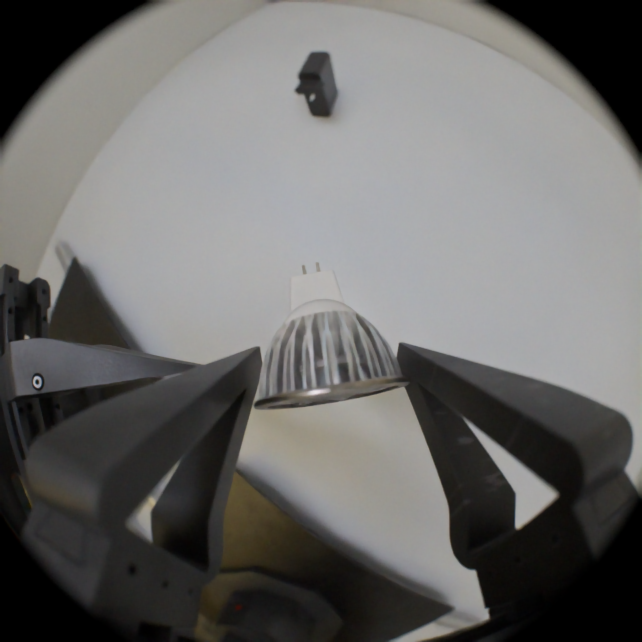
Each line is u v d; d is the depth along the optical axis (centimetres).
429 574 24.5
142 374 7.4
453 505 5.6
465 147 26.6
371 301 28.3
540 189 24.2
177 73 39.3
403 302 27.6
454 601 22.9
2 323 6.2
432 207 27.3
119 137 41.1
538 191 24.3
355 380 6.7
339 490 27.9
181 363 8.0
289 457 29.3
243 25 37.1
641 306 19.5
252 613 20.0
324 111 29.4
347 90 30.2
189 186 34.4
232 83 34.9
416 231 27.6
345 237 29.2
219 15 33.9
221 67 36.2
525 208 24.8
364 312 28.4
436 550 24.7
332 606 23.1
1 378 5.7
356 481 27.6
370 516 26.9
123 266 36.4
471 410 5.2
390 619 21.5
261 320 30.7
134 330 35.0
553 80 21.6
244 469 30.3
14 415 5.9
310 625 21.3
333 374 6.7
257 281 31.1
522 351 24.5
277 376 7.0
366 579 22.9
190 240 33.5
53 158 33.0
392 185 28.4
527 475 23.1
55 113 25.5
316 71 22.3
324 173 30.1
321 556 24.2
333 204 29.7
